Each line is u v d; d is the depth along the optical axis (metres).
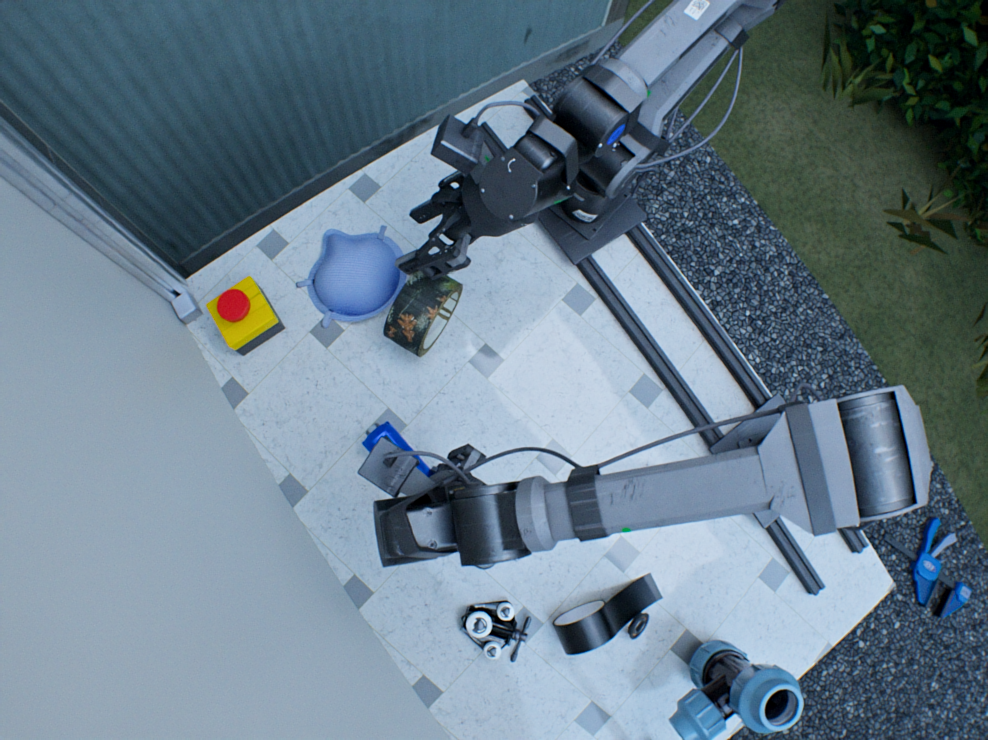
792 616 0.735
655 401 0.786
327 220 0.819
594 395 0.784
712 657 0.665
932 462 1.705
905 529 1.659
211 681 0.315
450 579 0.730
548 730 0.696
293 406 0.765
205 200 1.459
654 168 0.699
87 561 0.276
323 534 0.735
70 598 0.244
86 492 0.316
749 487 0.372
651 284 0.819
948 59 1.791
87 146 1.061
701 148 1.887
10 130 0.407
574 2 1.632
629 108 0.508
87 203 0.527
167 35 0.967
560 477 0.761
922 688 1.556
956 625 1.600
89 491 0.320
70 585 0.251
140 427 0.447
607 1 1.720
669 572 0.742
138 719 0.234
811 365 1.751
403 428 0.766
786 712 0.542
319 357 0.780
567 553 0.742
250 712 0.331
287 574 0.564
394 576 0.728
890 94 1.830
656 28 0.514
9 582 0.210
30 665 0.193
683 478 0.391
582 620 0.662
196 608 0.357
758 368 1.742
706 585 0.740
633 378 0.791
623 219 0.808
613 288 0.794
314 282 0.786
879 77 1.899
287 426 0.760
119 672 0.244
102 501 0.327
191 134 1.234
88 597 0.259
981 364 1.778
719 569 0.745
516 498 0.432
